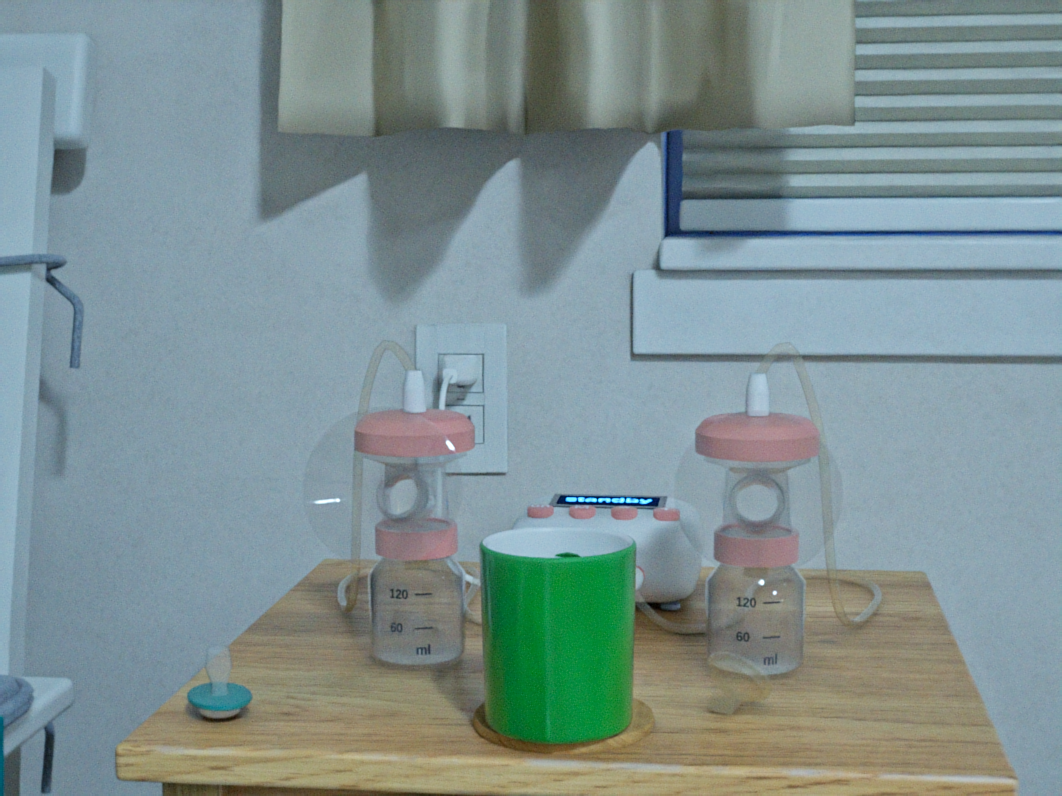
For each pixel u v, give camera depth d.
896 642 1.056
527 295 1.286
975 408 1.254
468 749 0.864
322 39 1.209
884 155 1.283
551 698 0.843
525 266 1.283
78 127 1.253
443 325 1.292
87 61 1.266
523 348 1.291
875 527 1.275
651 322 1.265
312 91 1.207
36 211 1.174
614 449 1.292
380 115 1.239
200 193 1.307
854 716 0.912
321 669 1.007
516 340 1.291
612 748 0.862
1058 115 1.272
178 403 1.331
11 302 1.160
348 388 1.312
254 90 1.292
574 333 1.285
